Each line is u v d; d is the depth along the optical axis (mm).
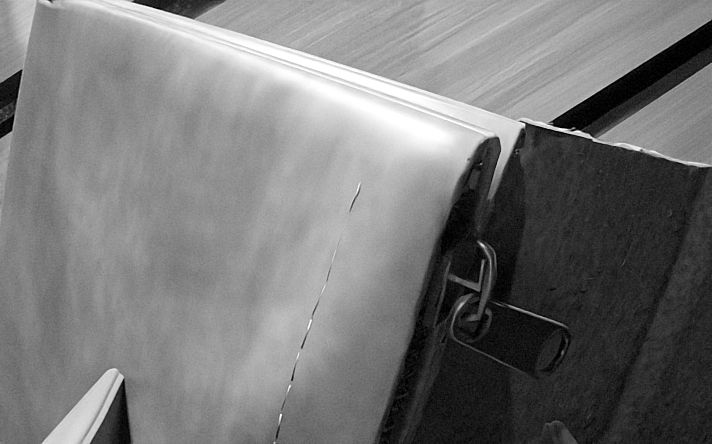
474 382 111
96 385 110
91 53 116
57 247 124
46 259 126
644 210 114
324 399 86
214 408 100
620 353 123
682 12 226
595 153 105
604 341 120
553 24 216
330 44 201
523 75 216
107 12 115
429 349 95
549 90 219
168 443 108
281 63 97
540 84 218
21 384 135
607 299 117
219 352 99
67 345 124
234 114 97
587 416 125
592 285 114
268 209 93
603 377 123
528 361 100
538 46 216
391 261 83
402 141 84
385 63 205
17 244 133
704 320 131
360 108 88
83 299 120
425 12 206
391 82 107
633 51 224
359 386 86
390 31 204
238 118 96
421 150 82
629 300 119
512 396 115
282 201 91
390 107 87
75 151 119
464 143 81
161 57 106
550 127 101
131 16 112
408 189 82
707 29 233
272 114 93
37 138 127
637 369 128
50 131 124
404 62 206
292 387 87
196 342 103
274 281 90
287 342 88
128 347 113
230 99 97
